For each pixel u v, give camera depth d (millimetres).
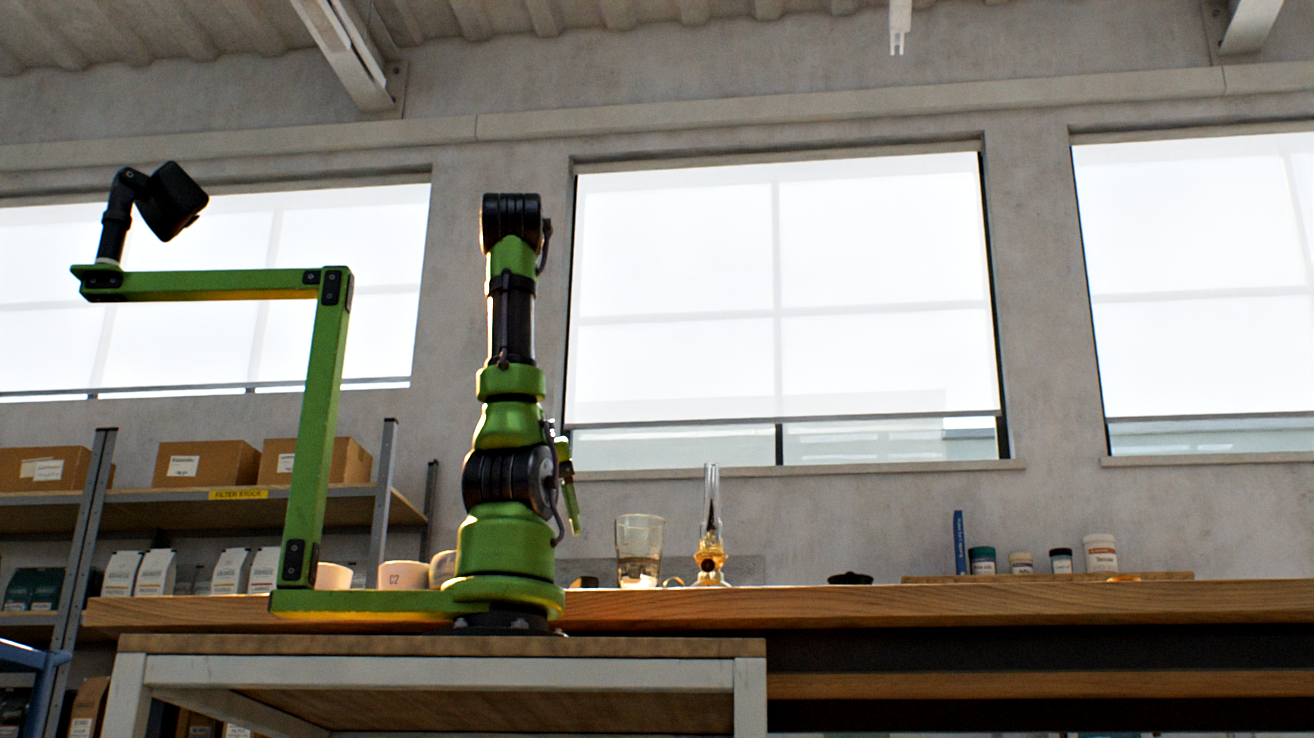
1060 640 1591
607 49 5087
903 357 4476
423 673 1038
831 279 4635
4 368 4958
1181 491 4084
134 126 5253
